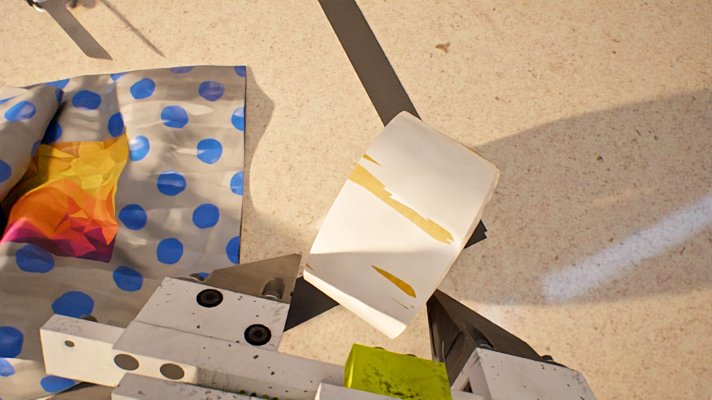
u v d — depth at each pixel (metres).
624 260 0.274
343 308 0.263
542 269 0.271
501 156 0.292
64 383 0.237
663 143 0.297
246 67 0.309
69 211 0.252
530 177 0.288
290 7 0.323
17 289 0.203
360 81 0.306
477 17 0.323
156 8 0.322
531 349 0.153
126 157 0.277
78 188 0.264
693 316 0.265
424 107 0.302
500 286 0.268
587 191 0.286
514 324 0.262
